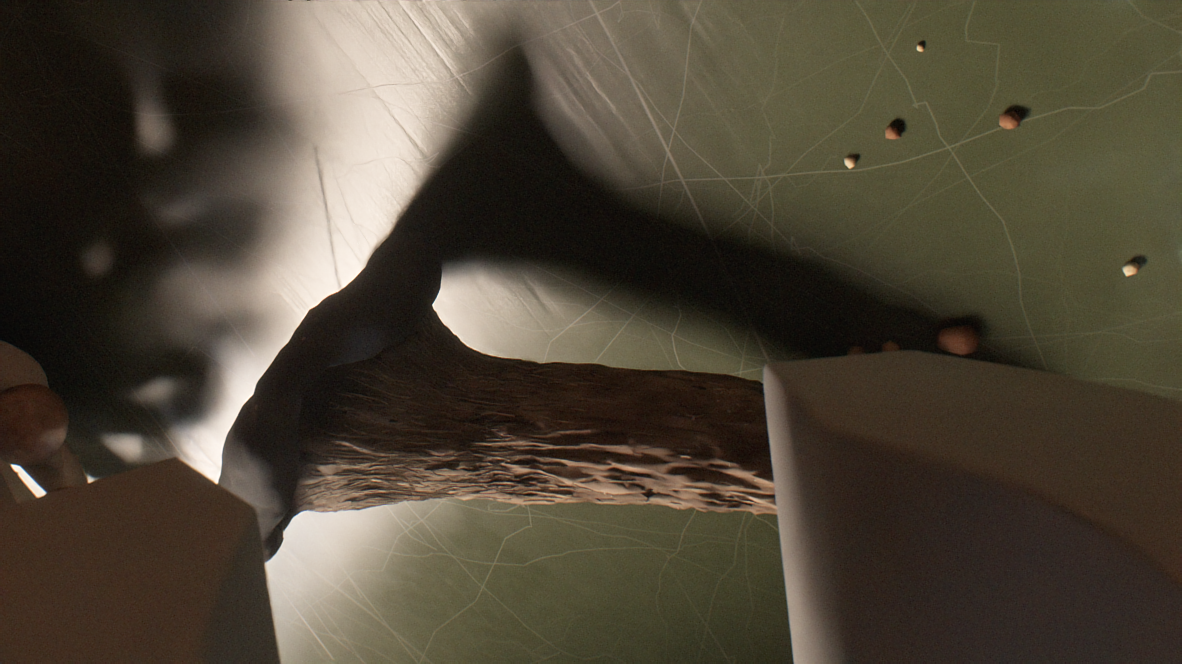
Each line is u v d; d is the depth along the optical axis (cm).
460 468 17.7
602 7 17.0
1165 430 8.4
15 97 21.1
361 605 24.6
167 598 8.0
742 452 17.4
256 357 22.2
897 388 10.3
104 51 20.0
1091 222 16.3
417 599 24.0
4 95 21.1
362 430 17.3
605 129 17.8
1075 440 8.4
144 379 23.5
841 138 16.8
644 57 17.1
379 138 19.1
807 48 16.3
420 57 18.2
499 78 18.0
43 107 21.0
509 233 19.2
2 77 21.0
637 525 21.3
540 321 19.9
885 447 8.9
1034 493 7.7
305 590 25.0
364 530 23.6
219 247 21.3
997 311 17.3
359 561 24.0
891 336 18.0
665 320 19.1
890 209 17.1
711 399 17.7
